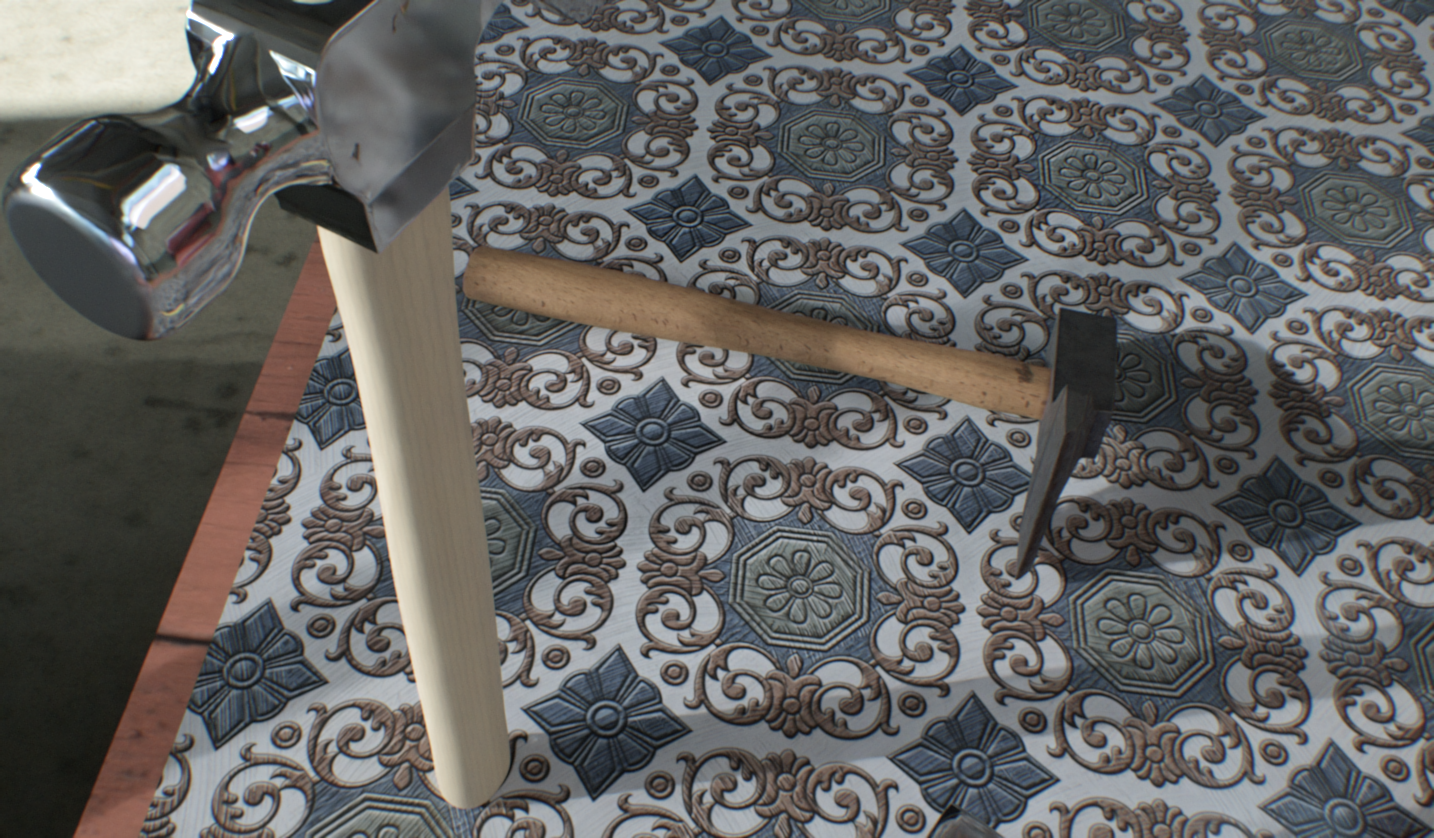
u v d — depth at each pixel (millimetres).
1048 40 757
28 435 1547
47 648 1386
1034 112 718
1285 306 640
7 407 1569
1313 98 740
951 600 530
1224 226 672
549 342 599
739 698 499
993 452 576
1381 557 555
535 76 711
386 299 255
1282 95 740
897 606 527
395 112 219
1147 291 641
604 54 726
